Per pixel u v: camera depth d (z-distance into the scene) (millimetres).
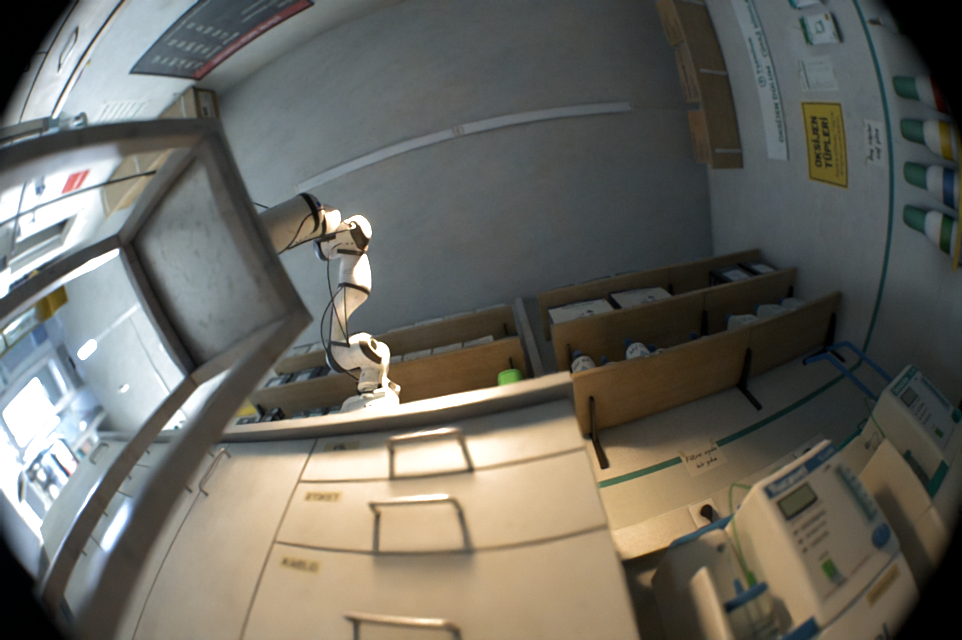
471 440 531
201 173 347
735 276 1407
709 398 1114
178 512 433
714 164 1475
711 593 223
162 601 220
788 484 285
